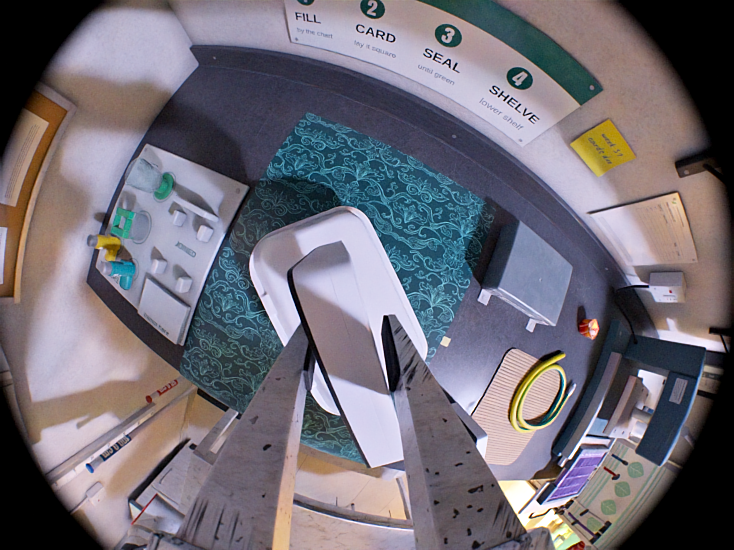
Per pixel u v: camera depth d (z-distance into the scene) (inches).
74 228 9.16
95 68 4.42
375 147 13.72
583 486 12.62
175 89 12.51
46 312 7.33
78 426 10.02
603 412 14.28
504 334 14.29
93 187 9.78
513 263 12.31
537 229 14.64
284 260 9.07
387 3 5.89
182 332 12.26
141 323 12.35
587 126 6.55
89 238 8.87
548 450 14.80
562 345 14.79
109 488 12.59
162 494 23.74
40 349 6.45
